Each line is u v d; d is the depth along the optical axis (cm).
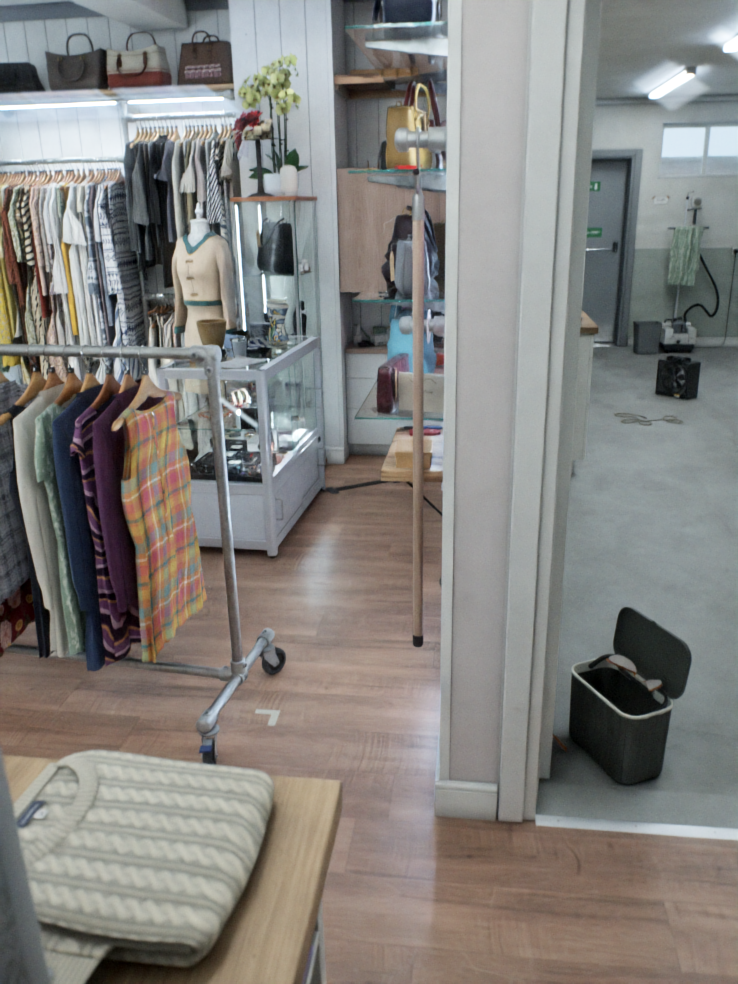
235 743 248.9
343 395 508.3
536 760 208.7
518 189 163.8
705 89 779.7
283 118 454.7
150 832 81.0
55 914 72.0
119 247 494.5
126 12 447.1
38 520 232.0
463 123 161.0
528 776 210.7
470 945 179.1
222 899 74.3
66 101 482.0
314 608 332.1
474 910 188.0
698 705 262.8
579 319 186.0
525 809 214.3
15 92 491.5
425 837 210.2
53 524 231.6
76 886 74.7
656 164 852.8
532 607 192.7
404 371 259.2
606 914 186.1
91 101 480.4
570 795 224.1
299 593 345.3
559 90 155.1
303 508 425.8
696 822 213.2
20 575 253.7
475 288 171.5
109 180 487.3
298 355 403.2
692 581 348.6
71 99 481.3
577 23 152.1
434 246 273.7
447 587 195.5
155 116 478.3
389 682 279.3
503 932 182.1
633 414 621.7
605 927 182.8
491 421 180.7
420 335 182.7
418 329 182.2
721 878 195.3
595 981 170.0
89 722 260.5
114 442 225.5
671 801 220.9
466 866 200.7
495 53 156.1
